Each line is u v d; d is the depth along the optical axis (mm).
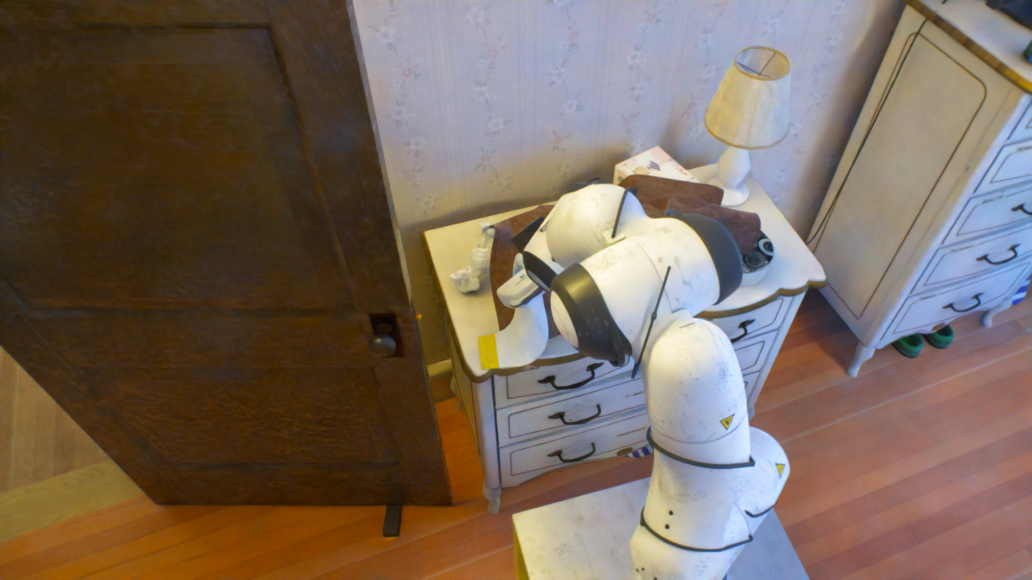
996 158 1706
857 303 2271
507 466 1923
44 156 1120
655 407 797
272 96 1040
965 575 2006
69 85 1020
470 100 1556
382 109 1493
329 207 1196
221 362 1552
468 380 1777
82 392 1648
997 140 1650
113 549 2063
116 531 2095
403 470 1951
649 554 877
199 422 1758
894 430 2283
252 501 2109
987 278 2183
